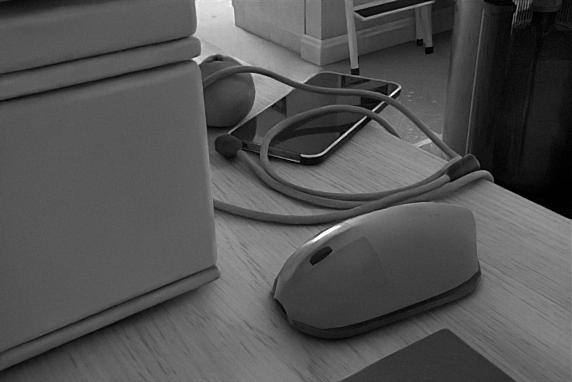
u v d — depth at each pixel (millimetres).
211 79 542
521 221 440
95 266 339
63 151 307
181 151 340
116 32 300
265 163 500
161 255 358
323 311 345
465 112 1546
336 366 336
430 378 293
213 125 565
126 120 318
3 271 314
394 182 487
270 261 410
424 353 306
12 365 336
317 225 442
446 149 551
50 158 305
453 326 358
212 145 545
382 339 351
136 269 353
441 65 2815
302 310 349
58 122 301
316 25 2825
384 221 368
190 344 351
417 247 357
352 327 347
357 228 366
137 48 311
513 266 401
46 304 332
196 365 339
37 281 325
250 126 553
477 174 477
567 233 428
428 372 296
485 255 410
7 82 283
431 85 2638
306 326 348
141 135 325
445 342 311
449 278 365
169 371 336
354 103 587
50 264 325
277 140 530
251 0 3177
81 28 291
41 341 340
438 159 515
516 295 379
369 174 498
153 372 336
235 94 550
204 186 356
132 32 304
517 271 397
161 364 340
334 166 510
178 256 364
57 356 348
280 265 406
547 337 351
